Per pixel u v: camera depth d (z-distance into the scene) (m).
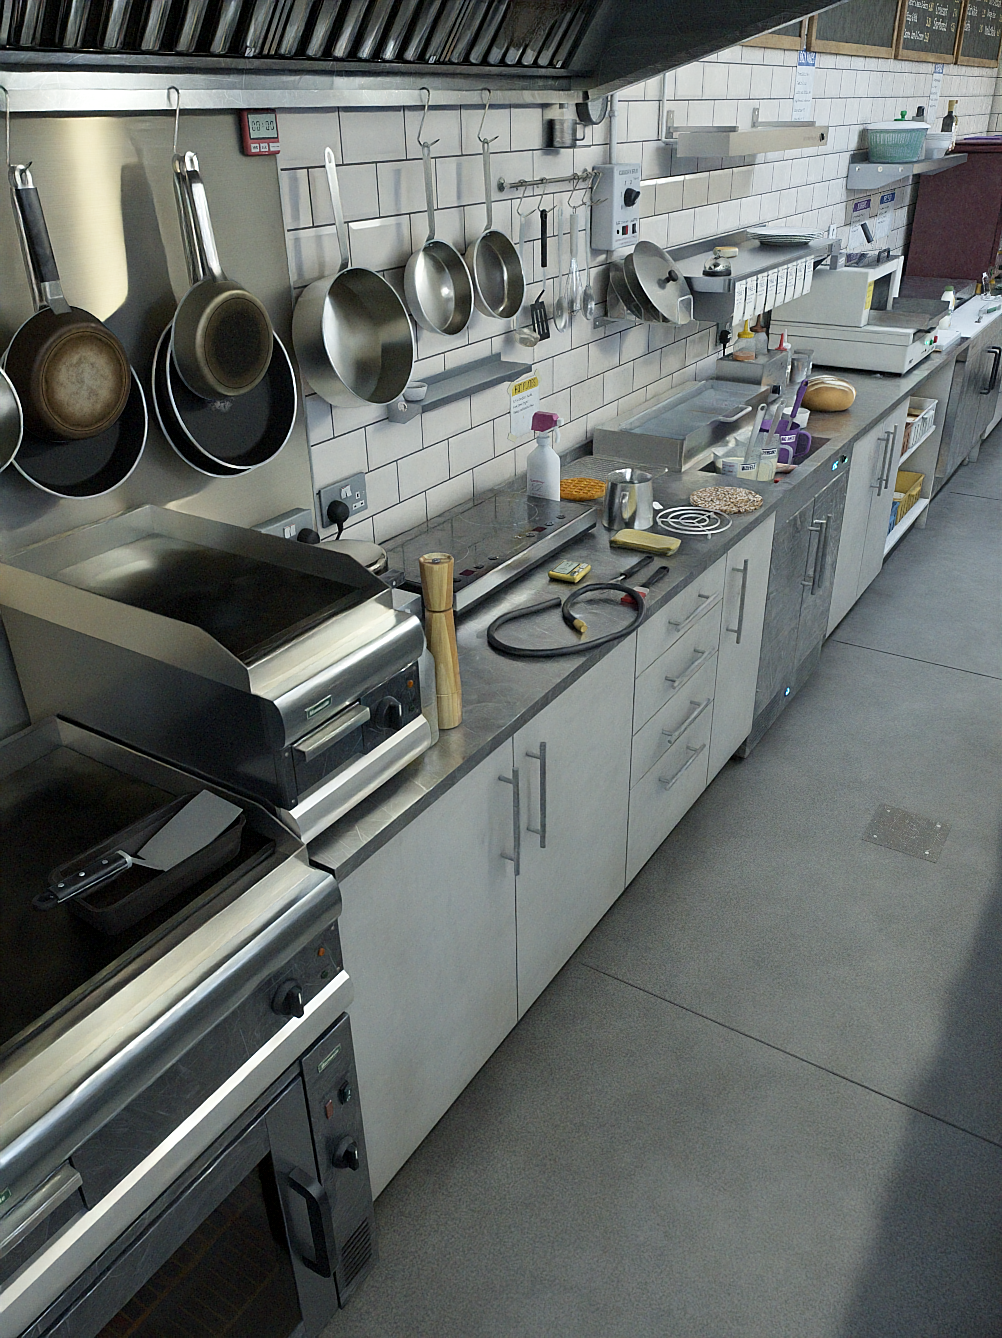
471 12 2.031
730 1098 2.152
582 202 2.730
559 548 2.416
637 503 2.521
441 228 2.309
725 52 3.285
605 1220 1.921
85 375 1.519
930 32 5.101
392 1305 1.792
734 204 3.635
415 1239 1.896
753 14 2.308
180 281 1.757
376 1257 1.798
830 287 3.918
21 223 1.438
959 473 5.712
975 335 4.679
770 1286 1.809
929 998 2.381
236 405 1.829
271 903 1.355
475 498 2.602
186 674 1.405
